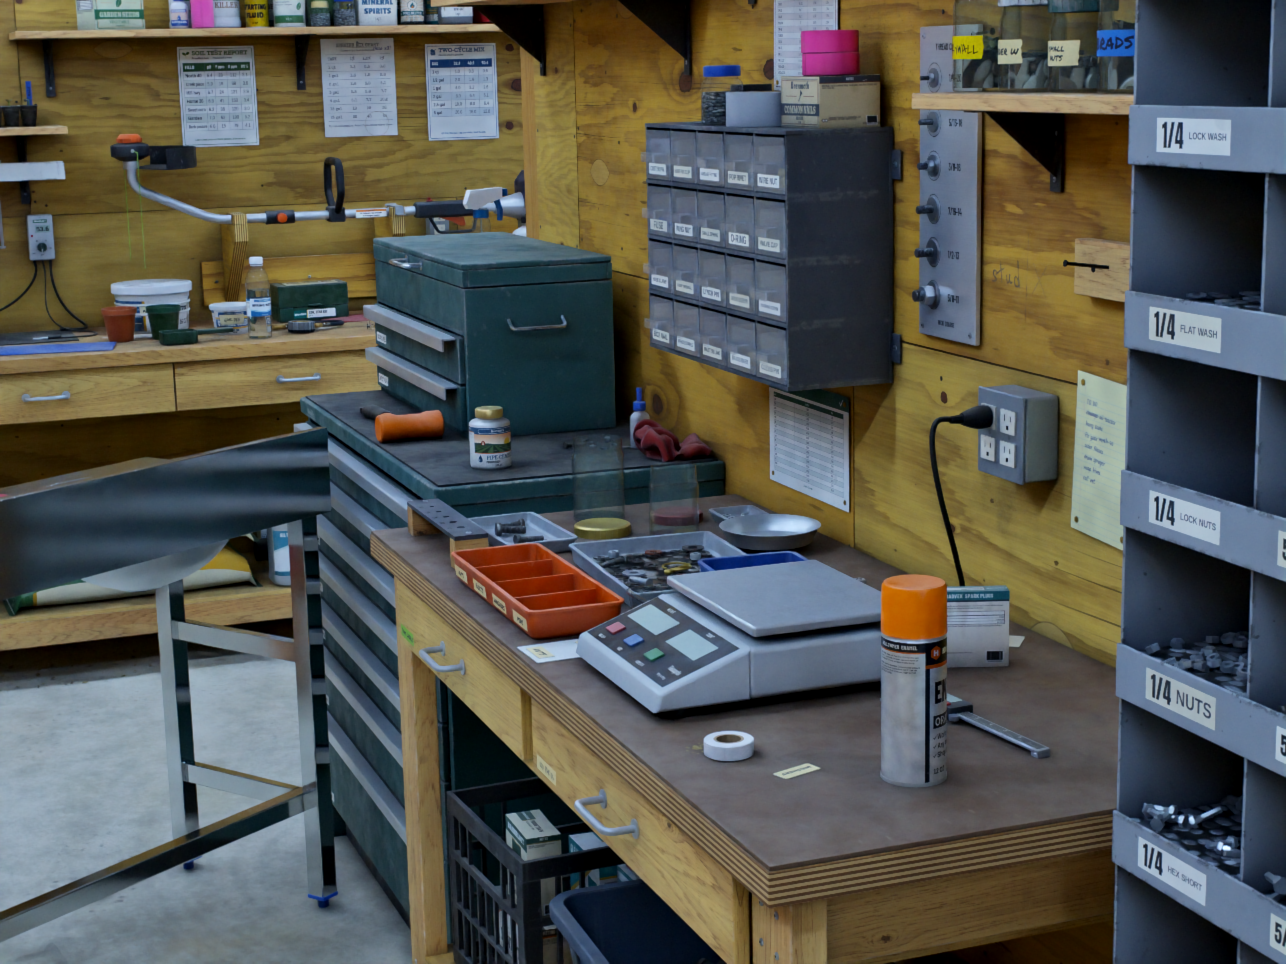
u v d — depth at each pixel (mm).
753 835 1926
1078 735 2187
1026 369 2557
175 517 3579
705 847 1991
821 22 2990
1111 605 2426
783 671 2297
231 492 3683
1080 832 1963
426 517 3093
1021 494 2594
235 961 3829
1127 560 1850
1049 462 2499
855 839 1911
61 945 3917
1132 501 1822
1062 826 1954
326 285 5935
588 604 2605
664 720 2268
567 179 4119
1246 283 1843
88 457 5989
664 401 3727
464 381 3702
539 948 2941
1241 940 1731
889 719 2043
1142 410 1828
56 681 5626
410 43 6109
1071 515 2483
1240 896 1726
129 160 5670
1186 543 1752
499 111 6240
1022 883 2006
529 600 2669
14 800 4708
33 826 4542
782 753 2152
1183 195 1803
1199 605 1887
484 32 6181
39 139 5787
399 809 3724
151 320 5595
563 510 3398
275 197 6048
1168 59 1774
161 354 5426
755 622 2300
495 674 2676
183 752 4213
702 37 3415
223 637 4085
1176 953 1948
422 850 3243
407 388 4059
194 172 5953
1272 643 1696
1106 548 2425
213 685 5556
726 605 2375
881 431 2938
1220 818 1891
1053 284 2481
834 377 2853
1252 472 1882
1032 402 2476
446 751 3425
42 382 5359
